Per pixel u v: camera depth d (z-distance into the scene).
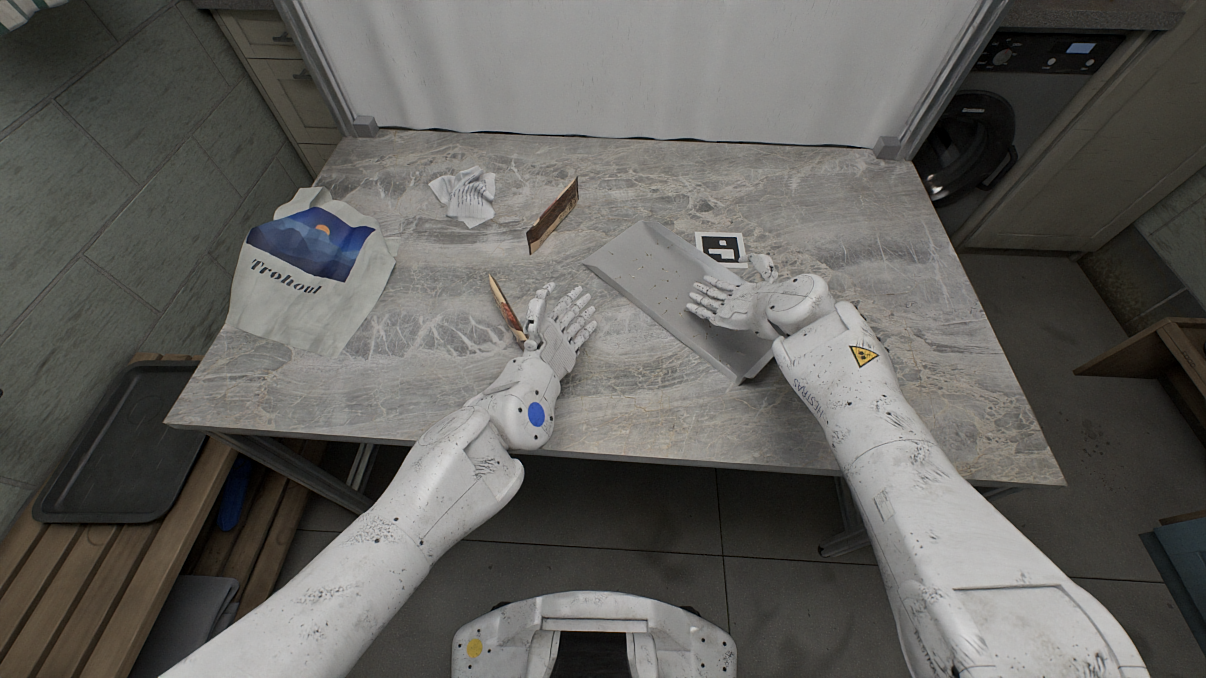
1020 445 0.687
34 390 0.947
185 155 1.251
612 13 0.893
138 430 1.019
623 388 0.741
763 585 1.261
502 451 0.492
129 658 0.806
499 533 1.336
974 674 0.254
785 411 0.718
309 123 1.582
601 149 1.086
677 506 1.376
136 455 0.988
